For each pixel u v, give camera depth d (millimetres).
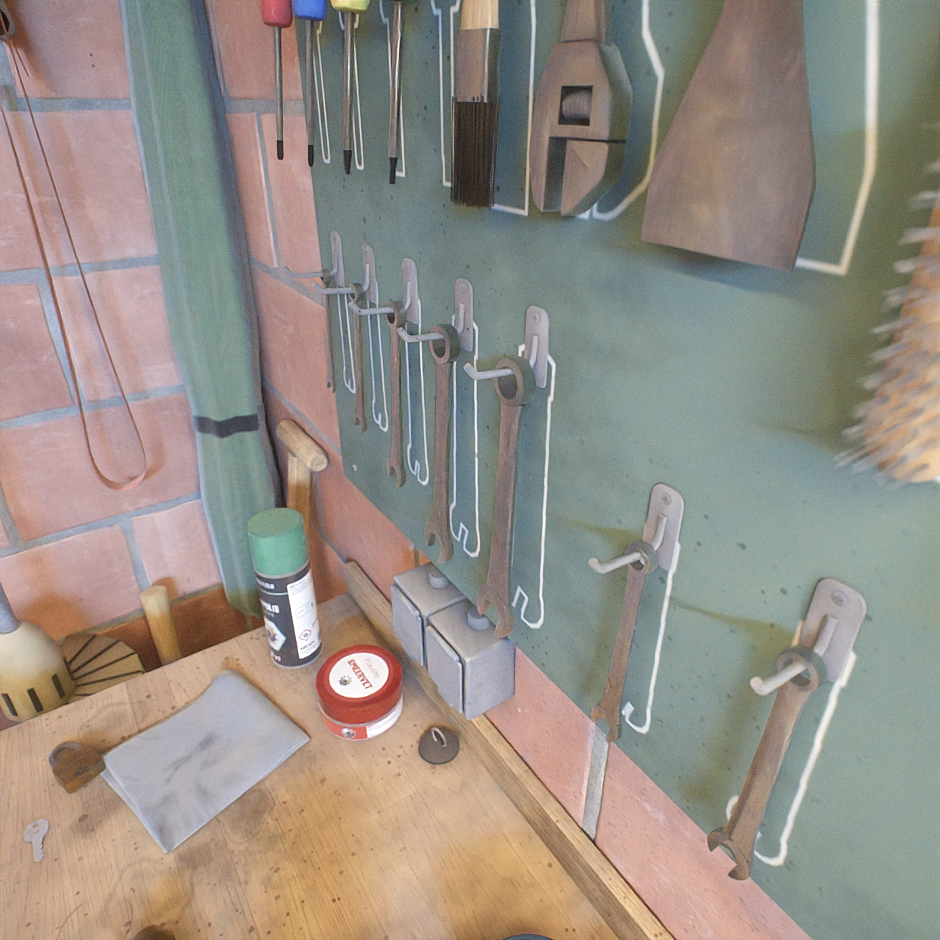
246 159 857
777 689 341
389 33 470
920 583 265
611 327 368
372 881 605
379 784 690
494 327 462
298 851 629
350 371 706
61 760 714
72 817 658
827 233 258
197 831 646
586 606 463
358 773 701
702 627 374
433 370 553
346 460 795
